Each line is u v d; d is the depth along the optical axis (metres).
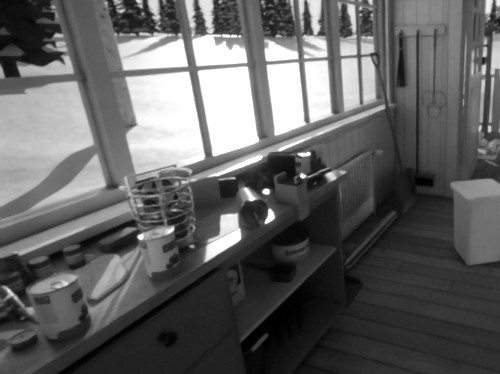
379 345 1.821
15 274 0.880
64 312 0.741
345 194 2.610
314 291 1.977
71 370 0.767
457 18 3.024
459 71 3.150
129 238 1.119
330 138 2.474
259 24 1.817
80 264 1.001
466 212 2.344
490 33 5.458
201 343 1.059
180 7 1.455
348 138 2.707
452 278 2.329
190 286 1.138
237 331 1.220
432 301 2.125
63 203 1.163
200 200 1.342
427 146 3.478
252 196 1.223
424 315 2.016
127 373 0.866
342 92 2.631
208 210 1.340
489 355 1.751
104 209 1.232
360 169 2.789
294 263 1.698
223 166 1.653
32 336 0.743
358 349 1.800
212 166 1.643
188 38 1.494
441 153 3.453
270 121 1.964
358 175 2.768
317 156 2.122
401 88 3.386
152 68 1.372
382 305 2.100
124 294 0.890
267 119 1.940
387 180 3.509
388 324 1.957
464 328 1.919
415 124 3.449
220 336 1.124
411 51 3.252
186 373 1.025
